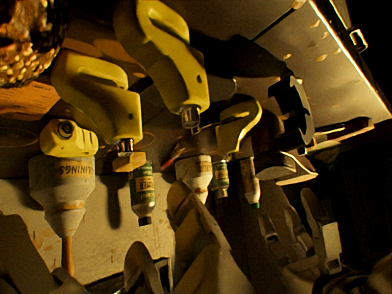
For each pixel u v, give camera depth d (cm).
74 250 57.2
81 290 7.7
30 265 6.8
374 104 56.5
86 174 44.6
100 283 58.5
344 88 42.6
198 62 19.8
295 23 23.3
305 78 35.4
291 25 23.5
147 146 50.7
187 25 20.6
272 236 41.4
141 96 29.1
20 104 26.4
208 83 29.6
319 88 40.2
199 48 23.9
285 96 30.5
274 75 32.5
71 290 7.4
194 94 18.6
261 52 26.8
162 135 46.1
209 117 42.4
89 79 22.3
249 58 27.4
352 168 267.4
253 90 35.6
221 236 15.6
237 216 106.1
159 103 31.9
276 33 24.1
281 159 43.2
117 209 66.9
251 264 103.8
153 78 18.7
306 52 28.7
